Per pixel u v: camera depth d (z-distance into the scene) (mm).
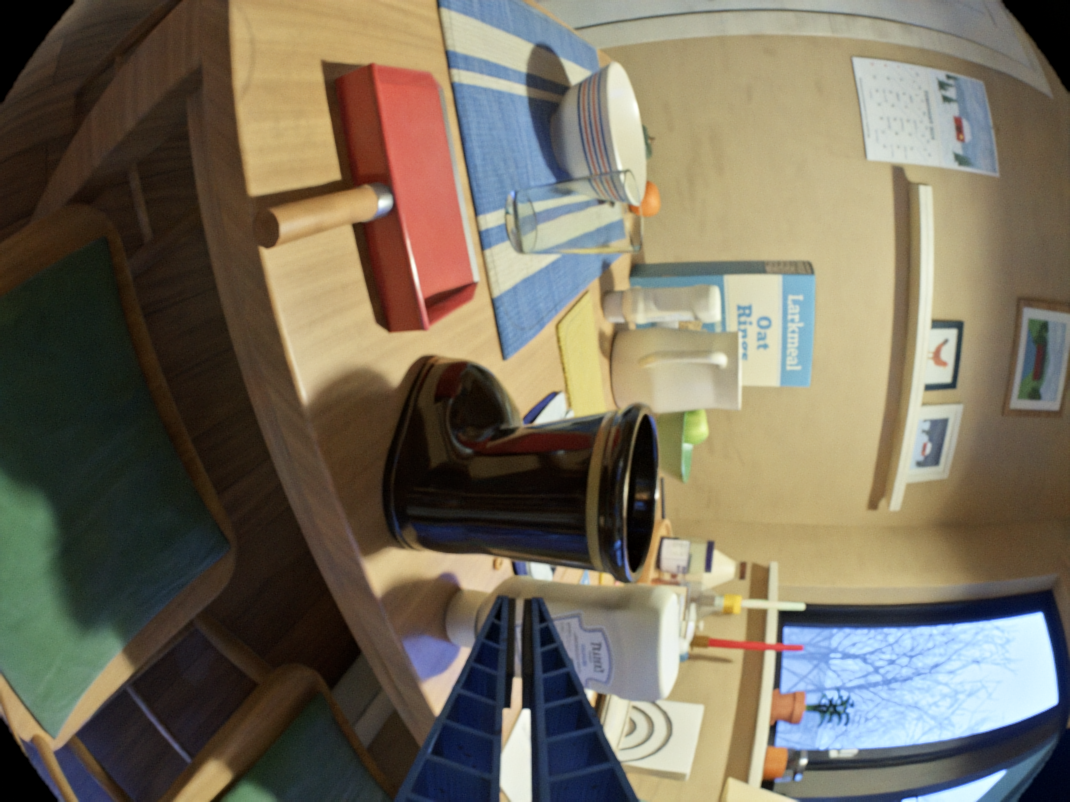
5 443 214
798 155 1065
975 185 877
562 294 496
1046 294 875
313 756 500
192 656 778
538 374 455
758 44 967
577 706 91
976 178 867
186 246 784
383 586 262
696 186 1202
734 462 1496
